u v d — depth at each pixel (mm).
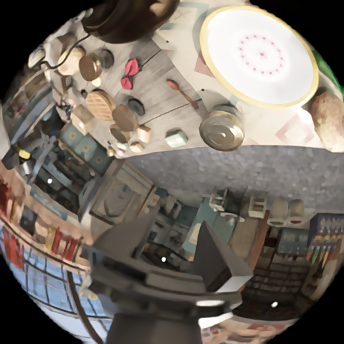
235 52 113
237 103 220
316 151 577
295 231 2015
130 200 3996
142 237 64
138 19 52
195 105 283
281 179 1225
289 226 2191
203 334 649
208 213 2763
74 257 1868
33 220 1516
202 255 91
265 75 122
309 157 696
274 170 1193
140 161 3038
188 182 2800
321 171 642
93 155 3008
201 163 1902
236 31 66
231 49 111
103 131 662
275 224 1449
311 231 1136
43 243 1573
